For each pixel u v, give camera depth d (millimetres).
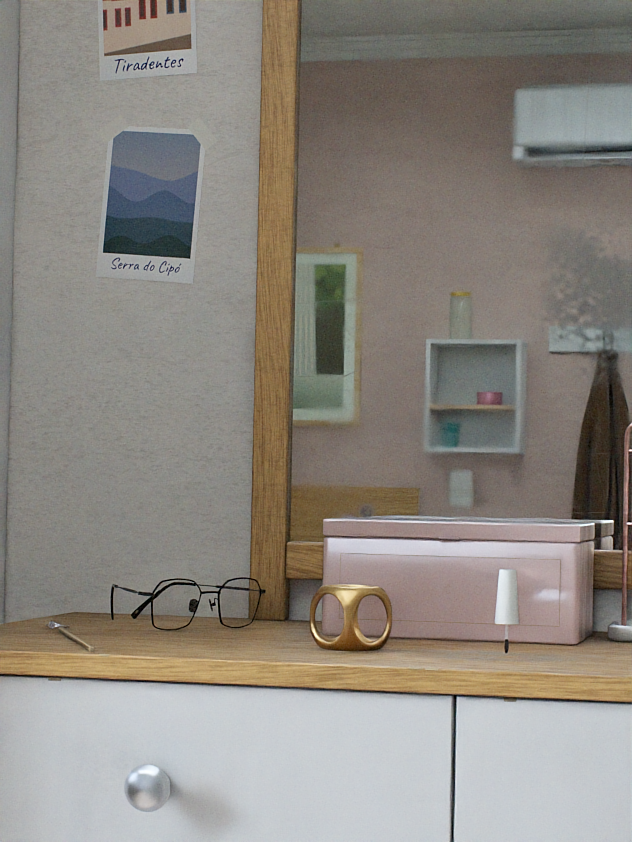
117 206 1975
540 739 1420
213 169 1956
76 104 1990
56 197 1991
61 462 1980
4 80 1965
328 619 1720
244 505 1936
